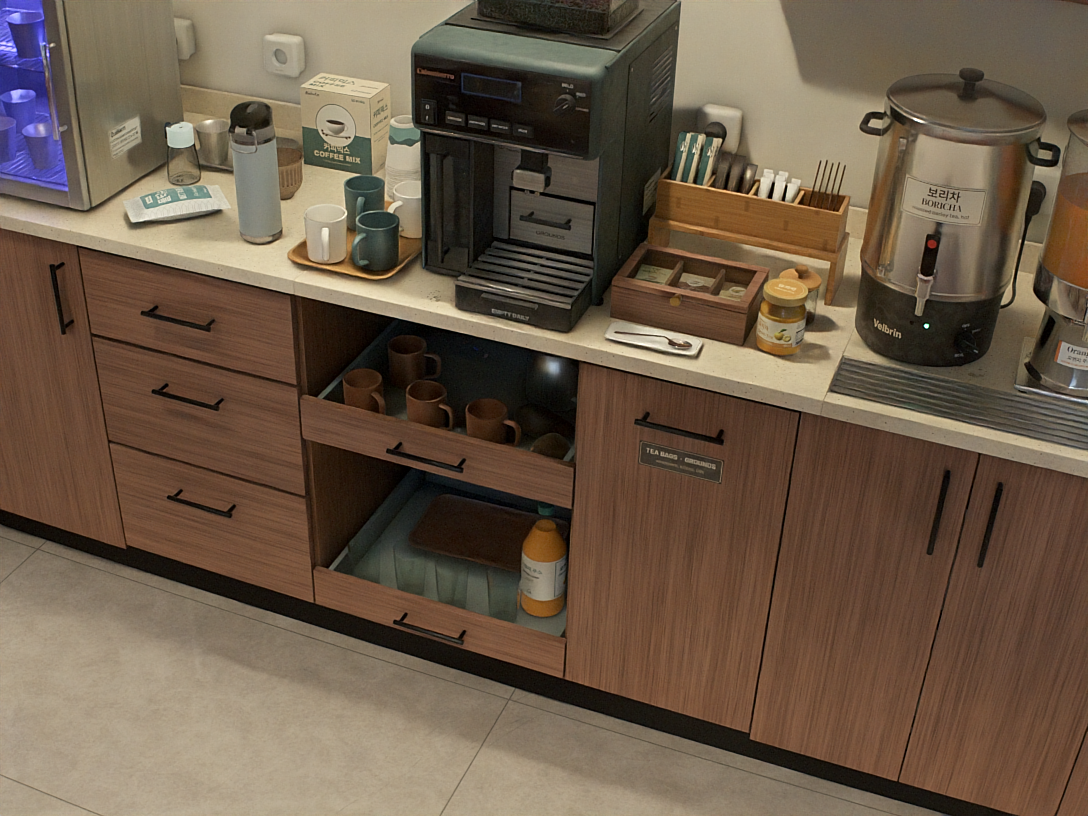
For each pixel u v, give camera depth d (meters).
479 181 2.413
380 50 2.907
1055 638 2.314
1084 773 2.433
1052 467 2.131
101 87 2.617
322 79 2.866
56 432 2.979
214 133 2.847
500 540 3.108
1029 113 2.120
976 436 2.153
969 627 2.367
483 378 2.883
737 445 2.354
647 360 2.305
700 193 2.477
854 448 2.274
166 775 2.682
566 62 2.196
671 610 2.591
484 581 2.995
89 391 2.875
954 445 2.175
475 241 2.459
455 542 3.096
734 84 2.665
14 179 2.693
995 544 2.266
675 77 2.702
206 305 2.634
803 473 2.334
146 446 2.893
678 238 2.686
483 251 2.507
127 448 2.920
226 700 2.859
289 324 2.581
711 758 2.778
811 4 2.533
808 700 2.580
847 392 2.244
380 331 2.927
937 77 2.226
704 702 2.678
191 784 2.666
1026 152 2.109
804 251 2.446
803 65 2.597
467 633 2.820
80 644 2.977
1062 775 2.453
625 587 2.604
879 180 2.220
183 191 2.682
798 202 2.447
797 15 2.553
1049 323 2.232
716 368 2.290
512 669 2.898
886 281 2.253
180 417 2.812
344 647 3.007
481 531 3.133
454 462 2.603
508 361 2.942
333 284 2.484
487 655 2.831
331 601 2.922
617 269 2.510
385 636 2.990
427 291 2.474
